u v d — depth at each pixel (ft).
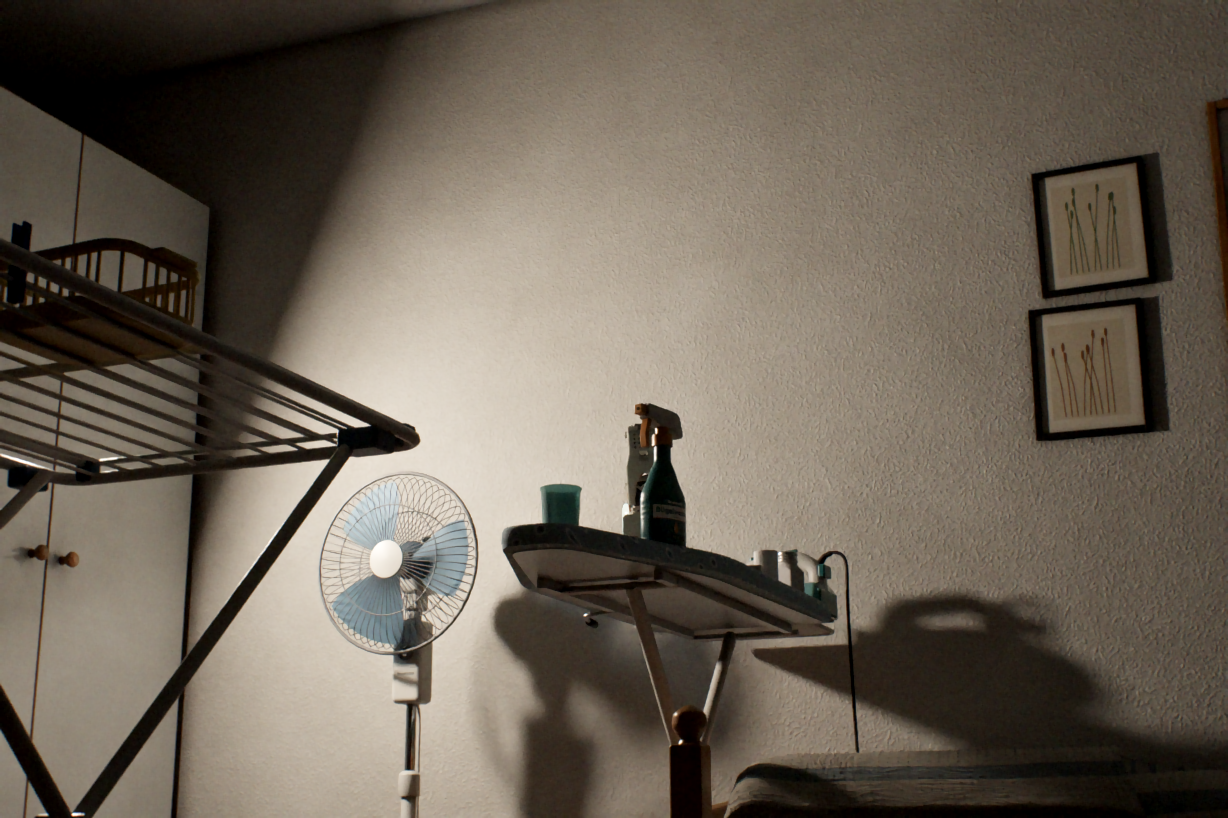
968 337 11.302
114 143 14.812
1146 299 10.892
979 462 11.066
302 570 12.950
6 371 5.706
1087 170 11.229
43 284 12.025
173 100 14.660
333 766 12.425
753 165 12.260
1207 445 10.520
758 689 11.284
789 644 11.275
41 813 11.450
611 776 11.547
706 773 7.022
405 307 13.166
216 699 12.974
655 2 12.937
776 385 11.768
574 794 11.622
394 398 13.000
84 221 12.520
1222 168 10.880
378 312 13.256
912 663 10.918
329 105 13.959
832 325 11.711
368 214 13.528
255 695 12.843
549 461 12.331
